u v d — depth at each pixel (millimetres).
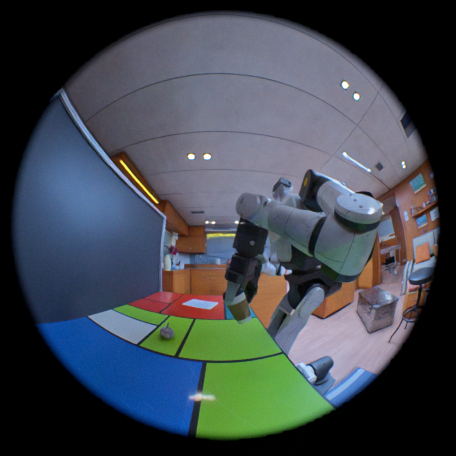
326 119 536
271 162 1184
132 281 605
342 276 125
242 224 317
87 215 308
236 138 917
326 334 765
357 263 101
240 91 495
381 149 422
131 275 607
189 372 147
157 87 382
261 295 1437
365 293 789
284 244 458
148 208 865
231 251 3806
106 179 403
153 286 861
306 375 220
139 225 746
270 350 236
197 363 189
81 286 224
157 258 998
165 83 371
